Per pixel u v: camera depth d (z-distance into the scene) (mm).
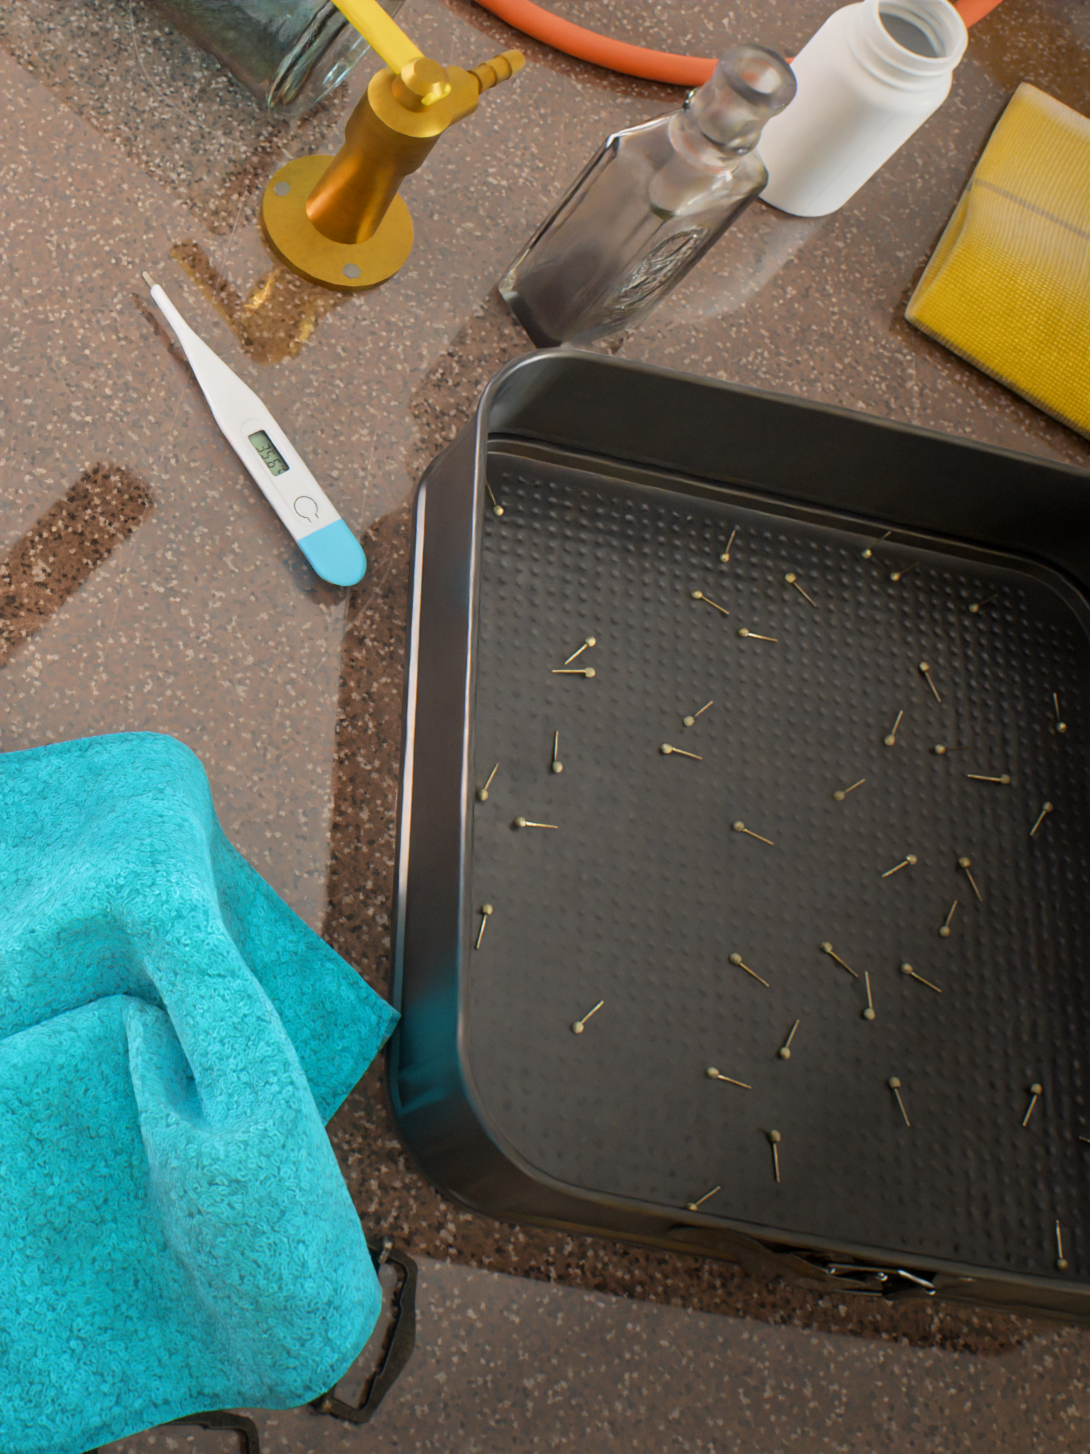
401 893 589
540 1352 542
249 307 684
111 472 643
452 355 692
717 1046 593
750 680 654
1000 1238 582
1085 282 737
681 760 635
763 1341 555
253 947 572
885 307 742
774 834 629
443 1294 544
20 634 610
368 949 586
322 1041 565
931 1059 604
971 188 771
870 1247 514
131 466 646
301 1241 487
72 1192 519
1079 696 677
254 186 709
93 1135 522
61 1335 512
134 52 727
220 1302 497
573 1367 542
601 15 783
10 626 611
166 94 721
